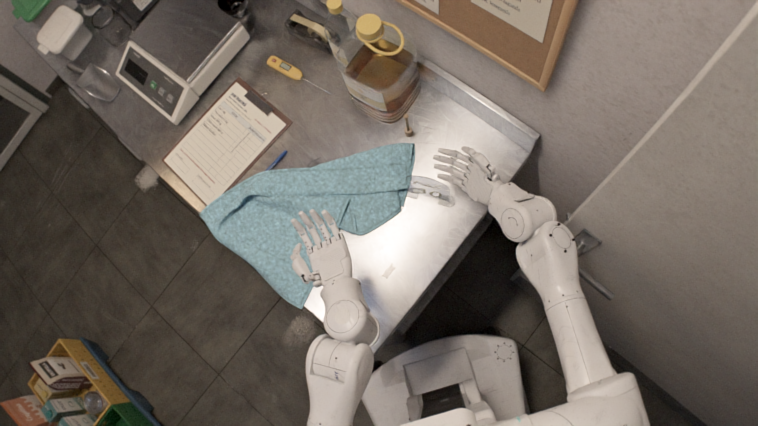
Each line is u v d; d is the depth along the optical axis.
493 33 0.938
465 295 2.091
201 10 1.397
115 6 1.496
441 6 0.981
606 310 1.404
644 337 1.338
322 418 0.853
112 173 2.452
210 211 1.341
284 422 2.059
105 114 1.475
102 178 2.454
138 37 1.409
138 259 2.320
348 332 0.868
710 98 0.460
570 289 0.921
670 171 0.624
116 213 2.394
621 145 0.975
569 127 1.069
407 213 1.278
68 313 2.305
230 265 2.252
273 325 2.164
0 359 2.300
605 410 0.560
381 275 1.250
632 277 1.041
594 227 0.977
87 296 2.312
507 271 2.091
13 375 2.268
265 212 1.323
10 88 2.321
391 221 1.278
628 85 0.803
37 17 1.639
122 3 1.440
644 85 0.771
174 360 2.182
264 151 1.365
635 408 0.571
